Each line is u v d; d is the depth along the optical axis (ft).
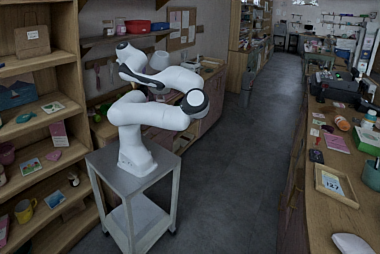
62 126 3.624
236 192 5.135
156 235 3.455
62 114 3.156
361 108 3.955
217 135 8.248
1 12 2.973
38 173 2.895
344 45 19.074
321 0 21.590
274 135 7.834
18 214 2.835
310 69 13.100
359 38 7.978
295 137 6.074
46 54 3.258
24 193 3.455
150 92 5.889
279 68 17.427
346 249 1.554
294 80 14.256
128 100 2.952
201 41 9.285
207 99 2.596
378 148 2.676
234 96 12.066
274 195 4.845
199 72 7.398
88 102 4.837
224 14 11.142
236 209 4.548
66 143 3.718
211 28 9.969
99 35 4.915
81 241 3.736
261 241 3.736
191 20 8.228
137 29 5.080
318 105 4.500
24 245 3.238
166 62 5.585
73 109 3.360
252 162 6.378
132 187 2.658
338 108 4.244
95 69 4.750
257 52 13.683
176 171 3.372
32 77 3.525
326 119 3.824
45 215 3.069
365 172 2.248
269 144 7.274
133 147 3.074
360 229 1.786
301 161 4.110
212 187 5.432
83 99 3.467
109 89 5.405
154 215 3.626
